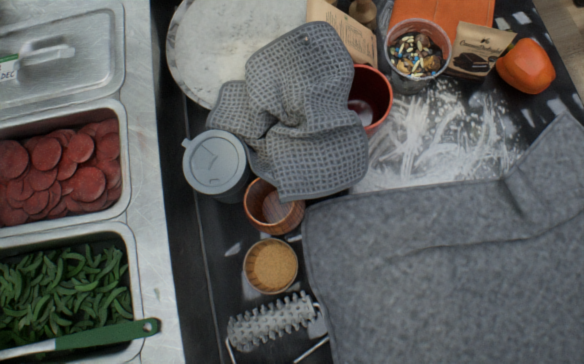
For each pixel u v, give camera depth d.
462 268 0.576
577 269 0.565
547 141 0.665
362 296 0.562
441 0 0.804
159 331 0.438
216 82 0.658
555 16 1.770
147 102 0.582
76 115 0.576
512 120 0.690
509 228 0.586
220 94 0.643
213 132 0.577
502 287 0.560
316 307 0.559
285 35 0.631
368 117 0.693
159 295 0.458
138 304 0.450
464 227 0.598
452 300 0.555
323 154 0.566
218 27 0.710
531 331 0.527
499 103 0.705
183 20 0.712
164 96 0.629
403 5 0.796
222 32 0.708
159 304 0.453
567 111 0.689
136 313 0.445
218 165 0.558
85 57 0.613
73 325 0.465
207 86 0.654
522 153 0.661
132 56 0.617
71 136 0.585
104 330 0.430
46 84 0.591
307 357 0.525
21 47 0.623
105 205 0.536
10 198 0.536
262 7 0.723
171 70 0.654
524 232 0.581
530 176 0.638
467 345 0.523
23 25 0.642
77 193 0.538
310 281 0.562
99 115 0.590
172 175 0.573
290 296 0.566
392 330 0.538
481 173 0.649
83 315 0.471
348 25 0.684
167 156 0.574
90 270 0.490
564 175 0.637
